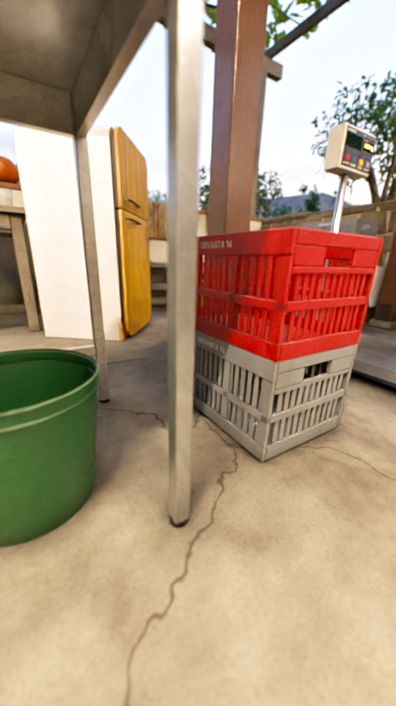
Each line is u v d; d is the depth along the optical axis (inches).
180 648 14.43
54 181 56.72
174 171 13.09
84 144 28.39
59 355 25.67
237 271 26.11
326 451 29.95
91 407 20.57
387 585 17.57
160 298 120.12
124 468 26.64
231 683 13.29
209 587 17.16
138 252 70.03
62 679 13.25
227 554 19.12
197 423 34.34
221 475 26.14
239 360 27.92
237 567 18.33
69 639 14.64
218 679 13.40
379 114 127.27
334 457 29.05
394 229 84.74
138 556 18.82
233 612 15.98
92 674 13.44
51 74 24.14
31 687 12.98
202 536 20.32
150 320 90.68
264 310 24.10
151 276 114.95
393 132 114.53
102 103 21.86
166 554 19.00
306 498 23.88
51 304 65.84
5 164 80.83
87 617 15.55
